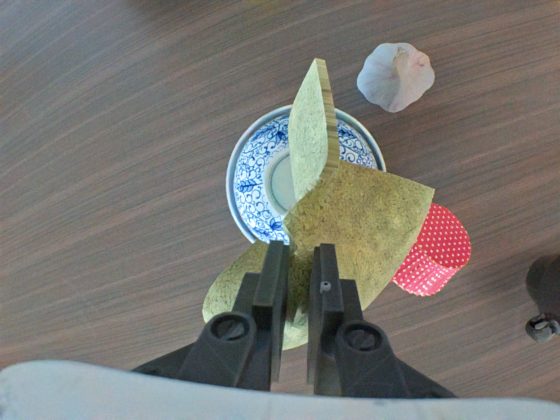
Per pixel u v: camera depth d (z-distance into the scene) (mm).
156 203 313
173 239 314
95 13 307
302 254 104
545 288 221
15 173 336
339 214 184
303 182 124
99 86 312
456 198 276
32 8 318
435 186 278
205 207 307
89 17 308
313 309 85
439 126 273
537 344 274
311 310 97
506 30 255
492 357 282
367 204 193
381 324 294
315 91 116
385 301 292
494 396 284
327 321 78
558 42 248
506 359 280
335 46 279
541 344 274
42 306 346
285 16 282
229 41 291
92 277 331
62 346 347
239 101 294
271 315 79
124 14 302
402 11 268
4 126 334
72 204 327
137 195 315
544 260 250
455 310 284
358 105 281
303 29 281
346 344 69
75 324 340
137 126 310
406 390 57
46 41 318
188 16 294
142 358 331
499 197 270
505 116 263
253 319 77
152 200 313
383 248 199
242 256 168
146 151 310
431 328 288
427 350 290
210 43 293
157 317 324
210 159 302
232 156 229
